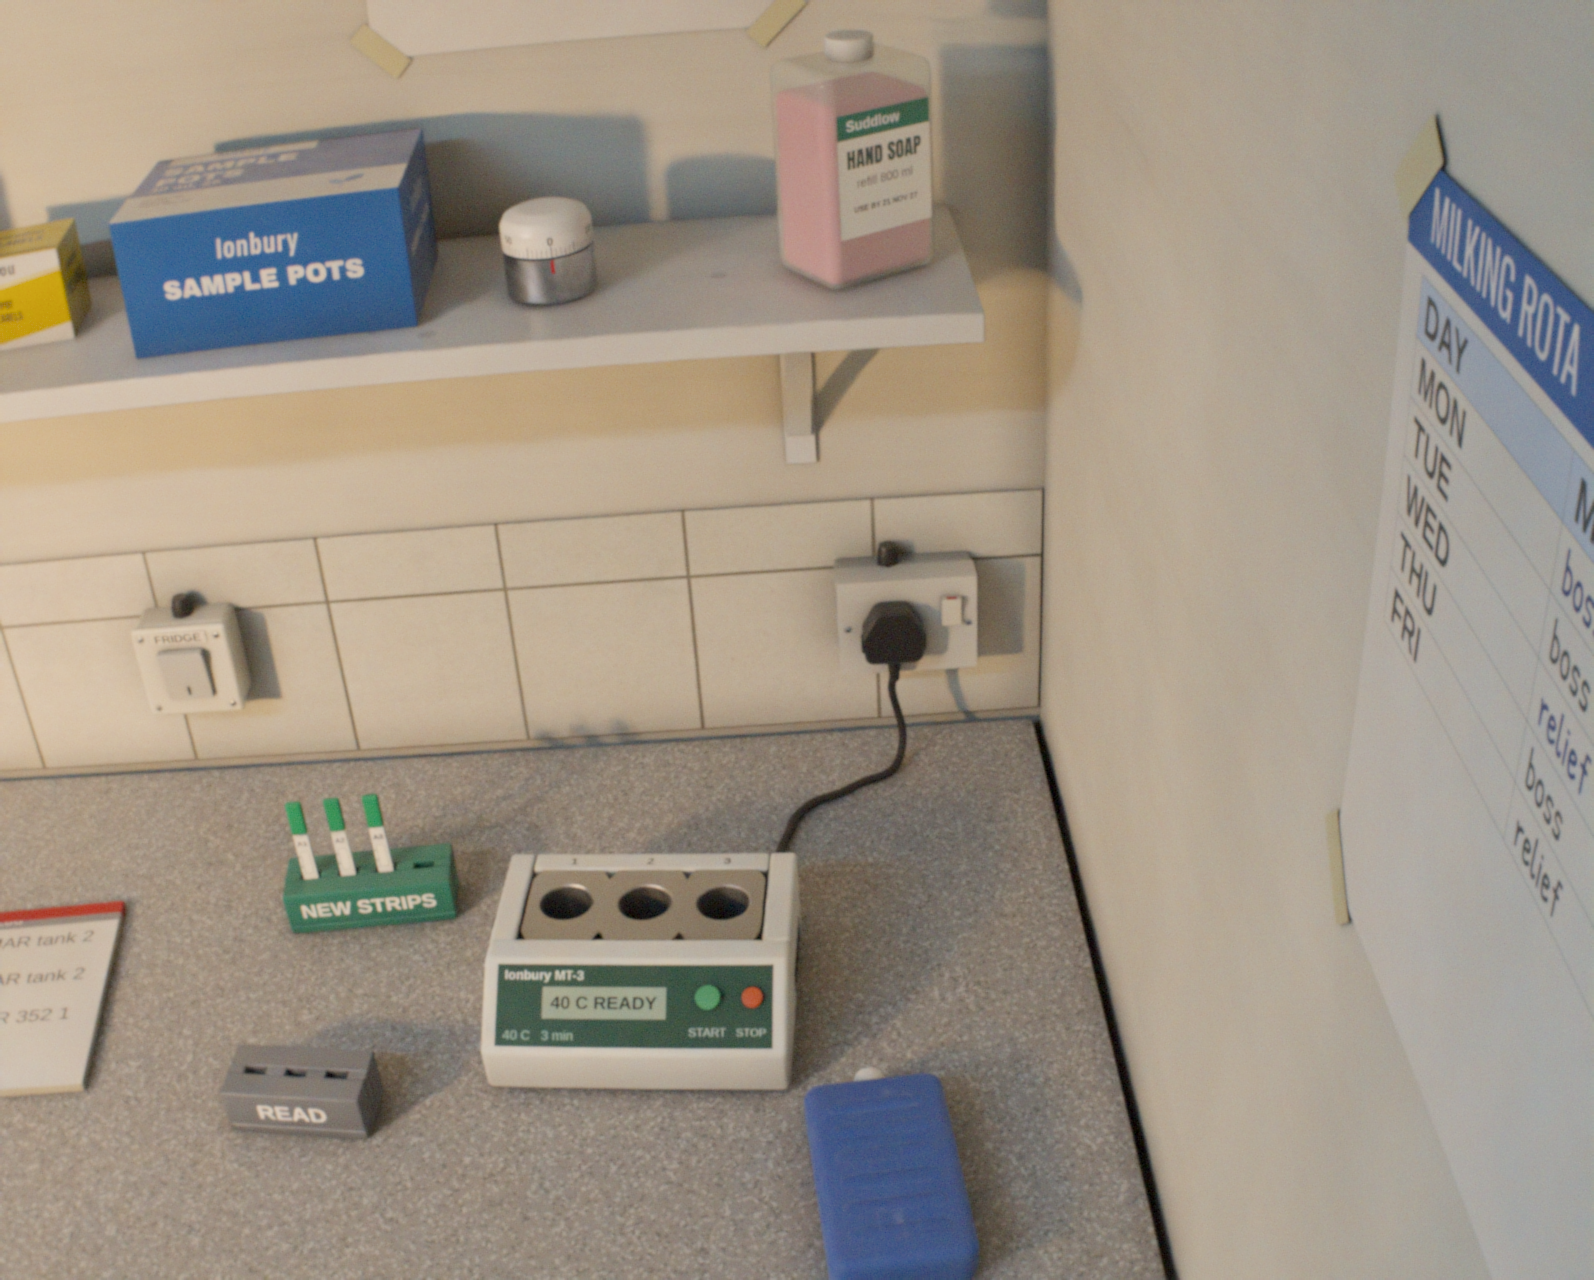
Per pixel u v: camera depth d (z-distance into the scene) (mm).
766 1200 1163
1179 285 947
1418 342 588
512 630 1542
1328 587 723
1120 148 1069
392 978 1352
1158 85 950
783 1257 1122
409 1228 1147
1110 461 1192
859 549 1519
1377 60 600
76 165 1300
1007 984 1325
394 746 1599
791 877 1320
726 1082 1239
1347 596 698
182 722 1573
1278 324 764
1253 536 837
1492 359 524
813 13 1281
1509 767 534
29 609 1501
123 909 1418
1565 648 485
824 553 1519
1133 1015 1229
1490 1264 557
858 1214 1107
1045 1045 1271
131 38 1251
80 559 1479
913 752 1570
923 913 1395
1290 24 698
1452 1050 594
